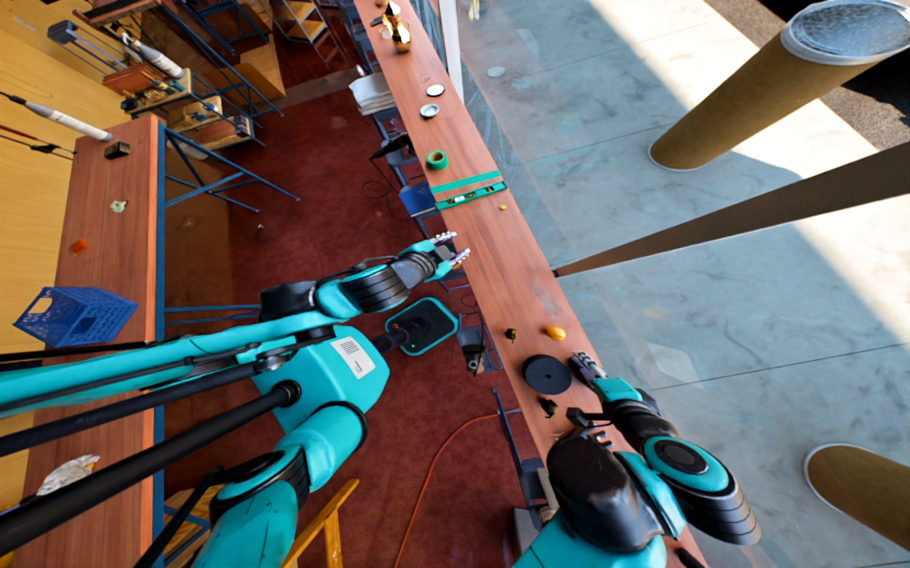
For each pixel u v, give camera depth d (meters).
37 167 2.079
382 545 1.505
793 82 1.115
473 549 1.436
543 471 0.870
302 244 2.171
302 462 0.352
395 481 1.585
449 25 0.919
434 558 1.451
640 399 0.287
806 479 1.305
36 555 0.760
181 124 2.153
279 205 2.325
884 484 1.097
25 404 0.136
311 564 1.531
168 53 3.284
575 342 0.699
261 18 3.171
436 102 1.010
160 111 2.974
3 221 1.815
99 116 2.645
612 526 0.167
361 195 2.219
